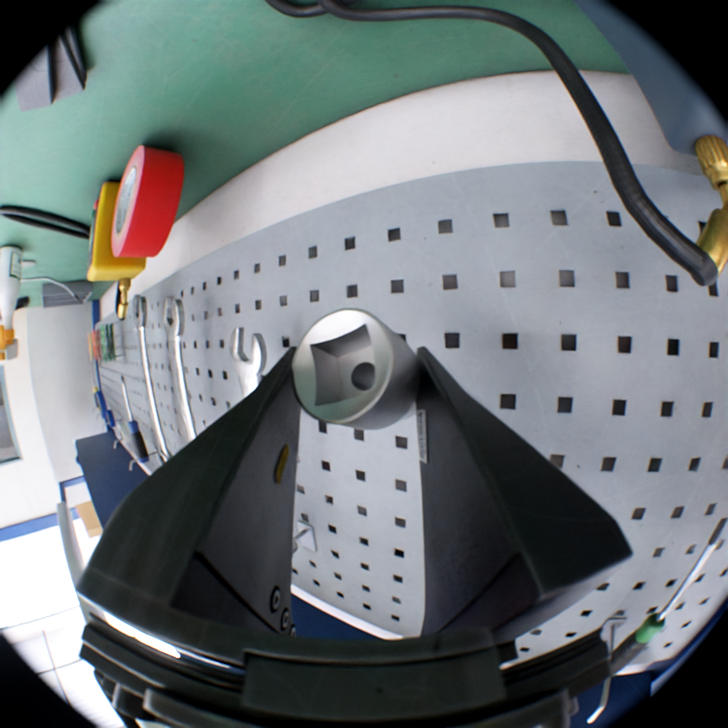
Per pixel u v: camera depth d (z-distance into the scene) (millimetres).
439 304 189
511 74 145
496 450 50
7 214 162
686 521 91
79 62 51
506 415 173
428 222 183
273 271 270
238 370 238
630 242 112
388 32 117
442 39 119
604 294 128
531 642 161
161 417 511
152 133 193
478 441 53
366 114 229
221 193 371
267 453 63
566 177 126
